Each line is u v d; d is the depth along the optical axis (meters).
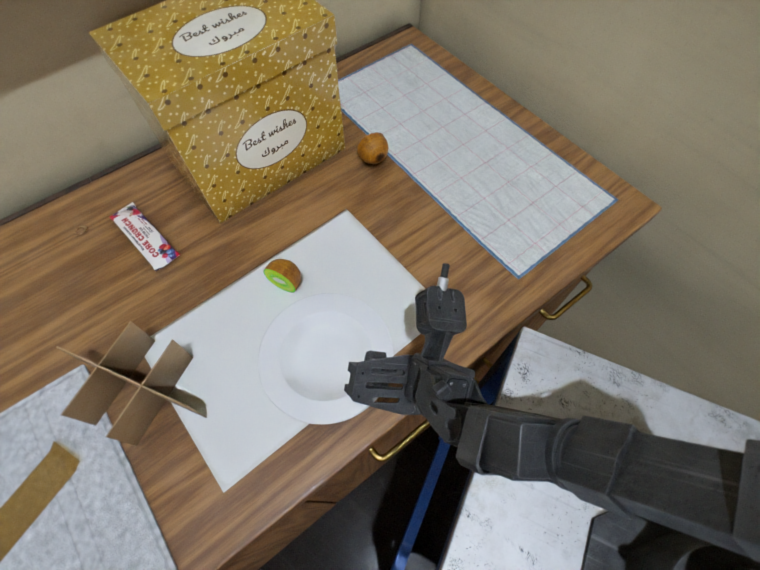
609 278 0.966
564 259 0.662
